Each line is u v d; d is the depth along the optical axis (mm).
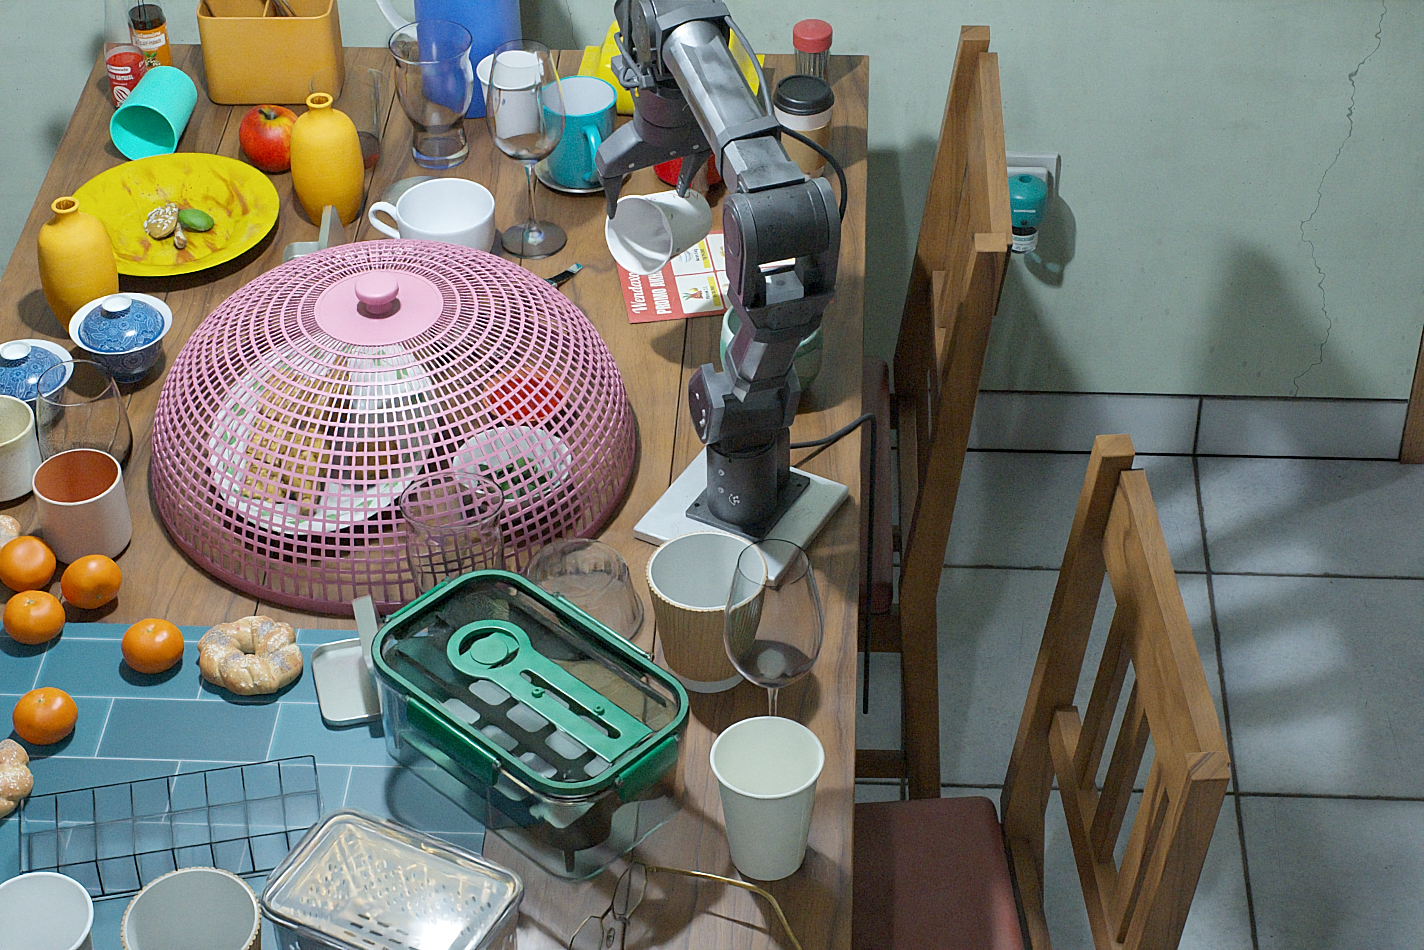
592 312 2809
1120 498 2390
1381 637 3516
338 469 2614
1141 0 3350
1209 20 3362
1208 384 3720
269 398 2671
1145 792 2288
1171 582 2280
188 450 2646
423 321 2507
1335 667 3475
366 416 2436
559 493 2589
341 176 2879
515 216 2944
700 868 2225
